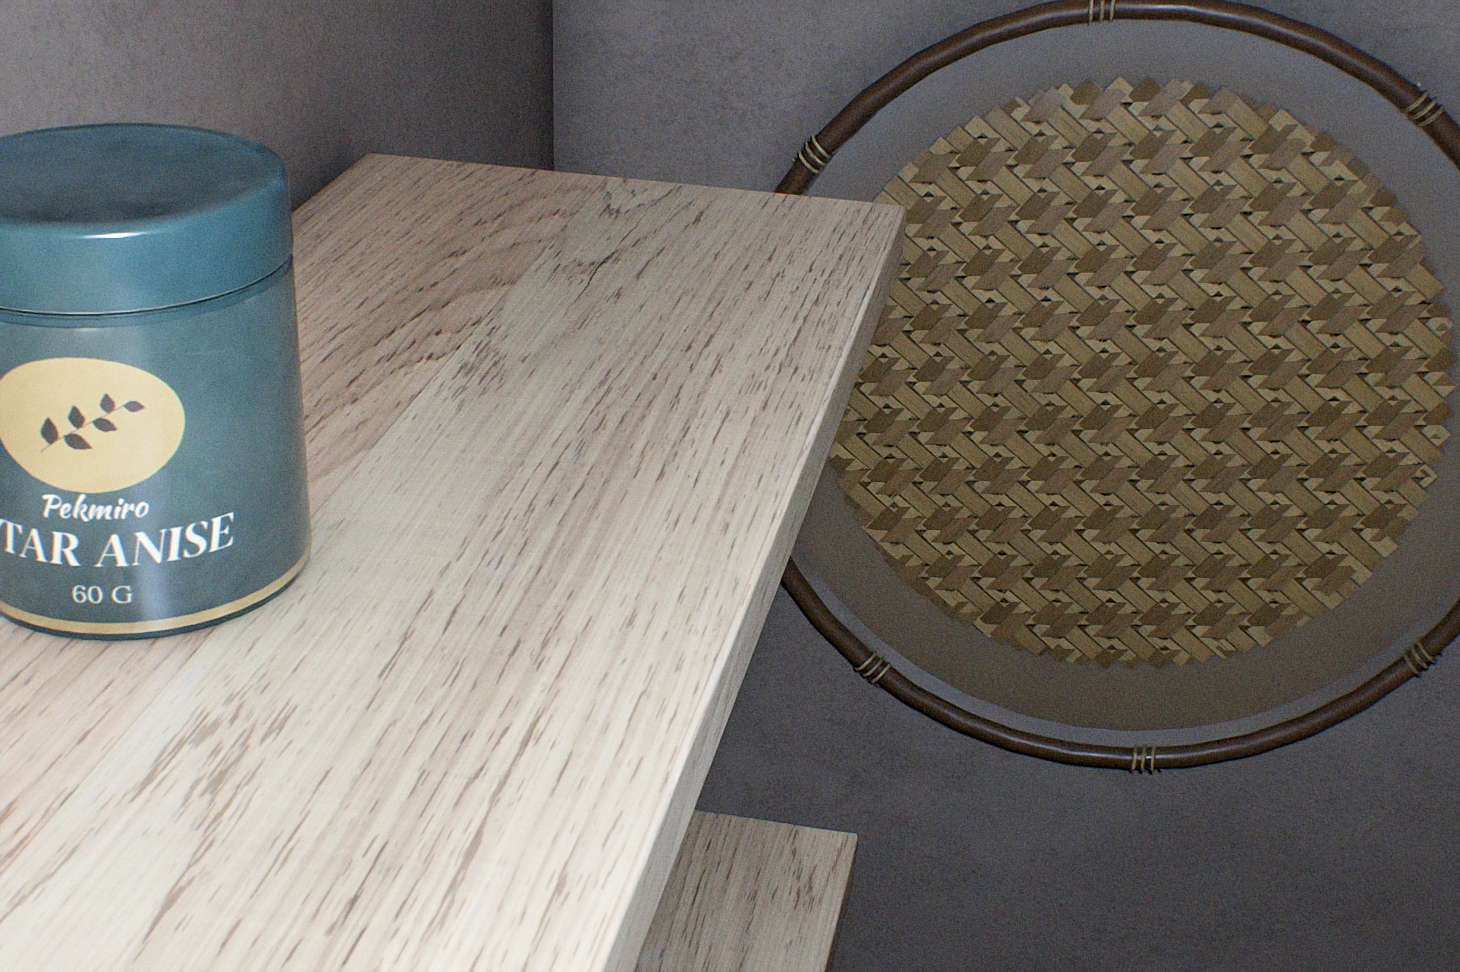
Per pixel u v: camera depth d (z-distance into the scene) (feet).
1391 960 4.201
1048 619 3.907
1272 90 3.423
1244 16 3.277
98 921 1.284
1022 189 3.580
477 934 1.287
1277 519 3.737
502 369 2.109
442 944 1.277
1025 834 4.244
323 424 1.970
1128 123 3.497
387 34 2.859
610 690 1.554
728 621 1.656
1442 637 3.637
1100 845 4.220
